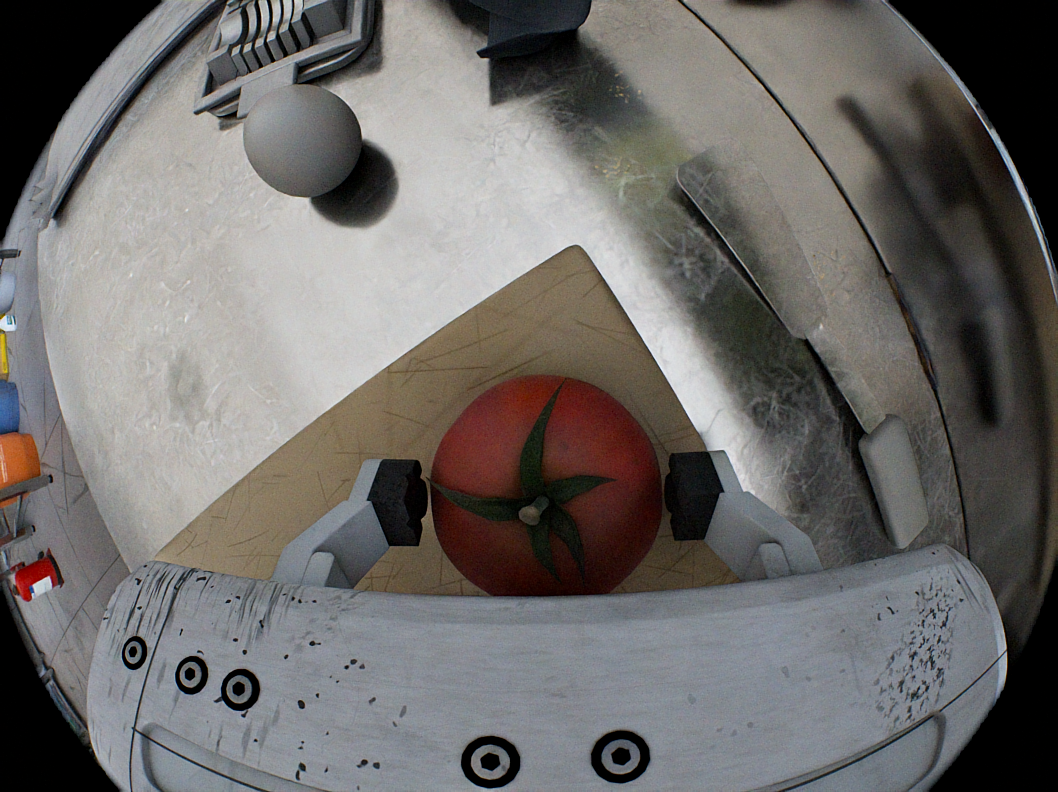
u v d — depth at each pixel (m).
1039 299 0.068
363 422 0.162
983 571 0.156
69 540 1.172
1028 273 0.070
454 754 0.054
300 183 0.139
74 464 1.125
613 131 0.161
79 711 1.429
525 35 0.135
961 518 0.169
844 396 0.160
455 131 0.164
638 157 0.162
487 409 0.117
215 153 0.169
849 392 0.159
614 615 0.071
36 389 1.113
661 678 0.061
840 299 0.163
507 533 0.110
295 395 0.179
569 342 0.156
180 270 0.176
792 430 0.170
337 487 0.166
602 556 0.108
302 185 0.141
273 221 0.172
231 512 0.170
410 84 0.162
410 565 0.167
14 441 0.982
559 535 0.108
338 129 0.132
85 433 0.190
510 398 0.116
